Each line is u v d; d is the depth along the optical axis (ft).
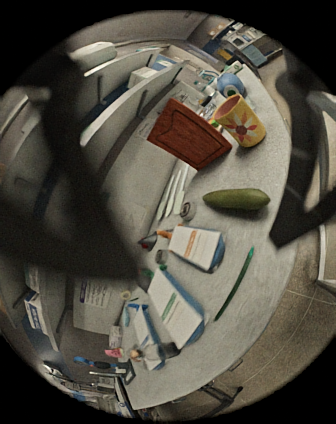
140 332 0.791
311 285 0.894
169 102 0.604
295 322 0.749
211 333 0.395
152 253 1.517
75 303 1.411
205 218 0.870
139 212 1.967
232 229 0.615
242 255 0.496
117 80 1.295
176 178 1.798
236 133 0.588
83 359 0.417
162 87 1.848
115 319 1.743
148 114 1.928
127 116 1.437
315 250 1.114
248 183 0.603
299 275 1.284
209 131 0.767
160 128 0.845
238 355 0.206
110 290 1.738
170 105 0.627
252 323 0.274
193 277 0.729
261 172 0.527
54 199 0.747
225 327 0.362
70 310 1.301
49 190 1.284
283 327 0.922
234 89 0.706
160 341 0.633
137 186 1.940
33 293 0.770
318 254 1.009
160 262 1.110
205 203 0.936
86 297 1.524
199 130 0.785
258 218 0.485
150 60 1.297
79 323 1.367
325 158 0.365
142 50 0.817
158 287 0.891
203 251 0.647
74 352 1.047
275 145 0.443
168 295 0.736
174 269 0.957
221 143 0.845
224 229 0.670
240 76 0.938
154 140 0.983
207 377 0.189
